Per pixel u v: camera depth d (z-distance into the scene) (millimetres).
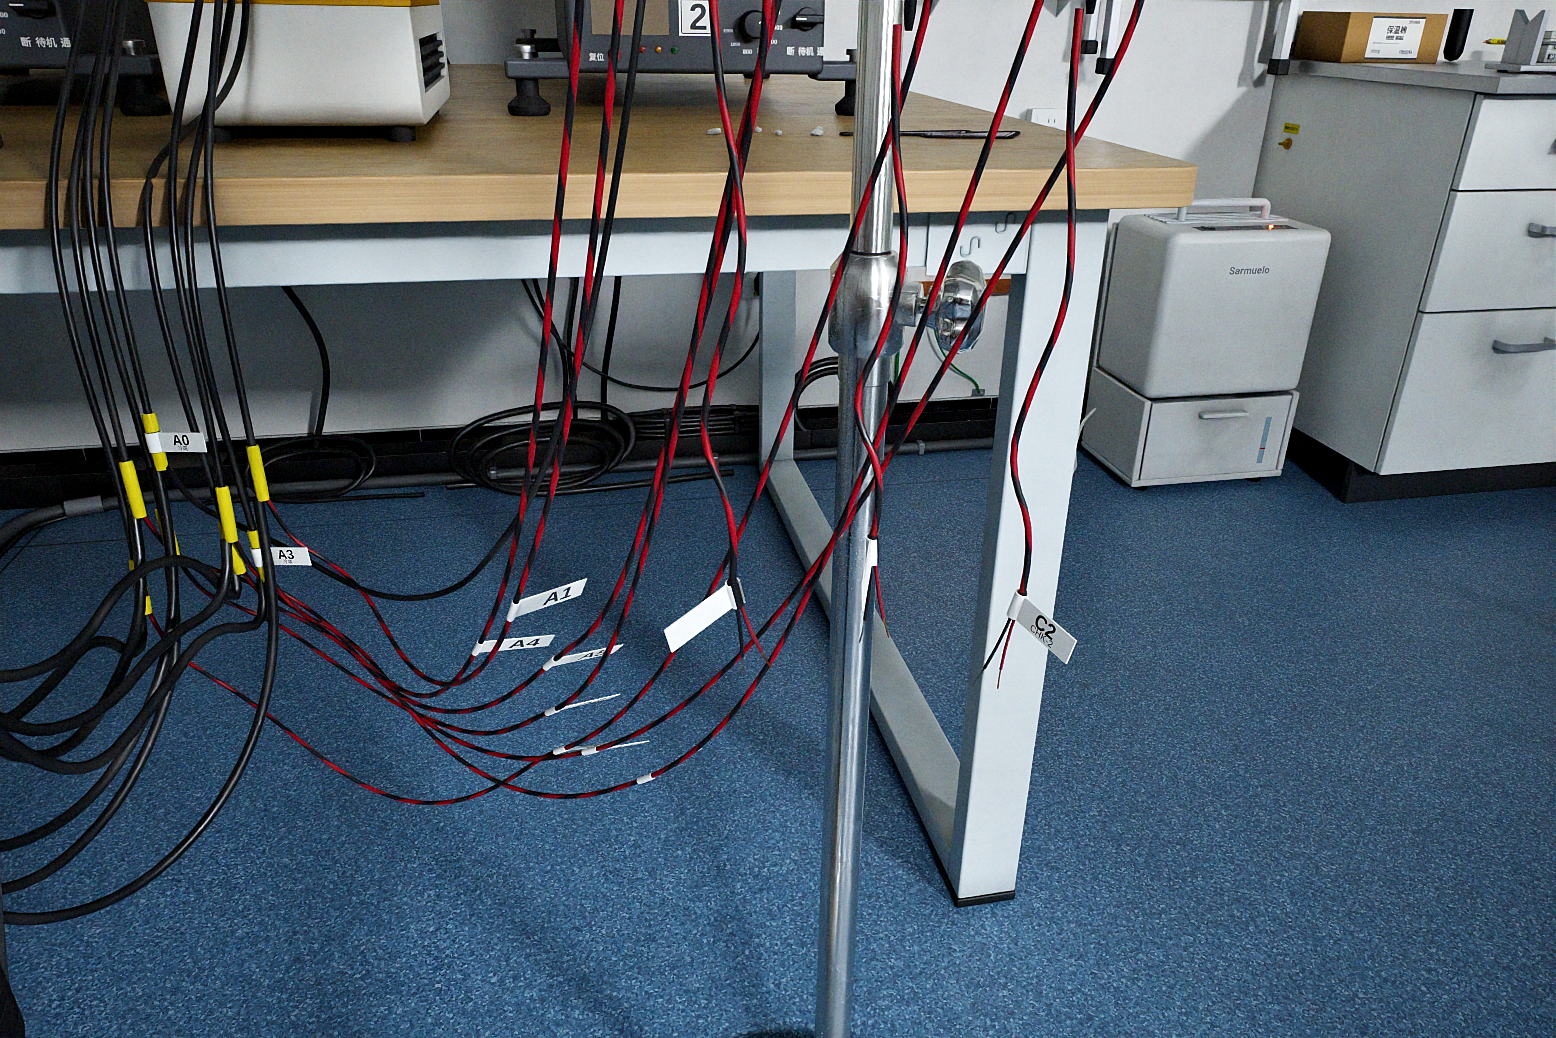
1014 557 989
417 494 2091
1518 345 1946
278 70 803
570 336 2161
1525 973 1104
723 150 848
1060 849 1254
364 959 1092
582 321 435
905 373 460
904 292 526
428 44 943
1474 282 1912
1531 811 1330
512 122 1005
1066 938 1134
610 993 1061
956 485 2199
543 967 1088
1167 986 1081
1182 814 1313
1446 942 1139
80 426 2054
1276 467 2220
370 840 1246
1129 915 1165
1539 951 1131
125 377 689
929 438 2359
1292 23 2133
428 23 926
